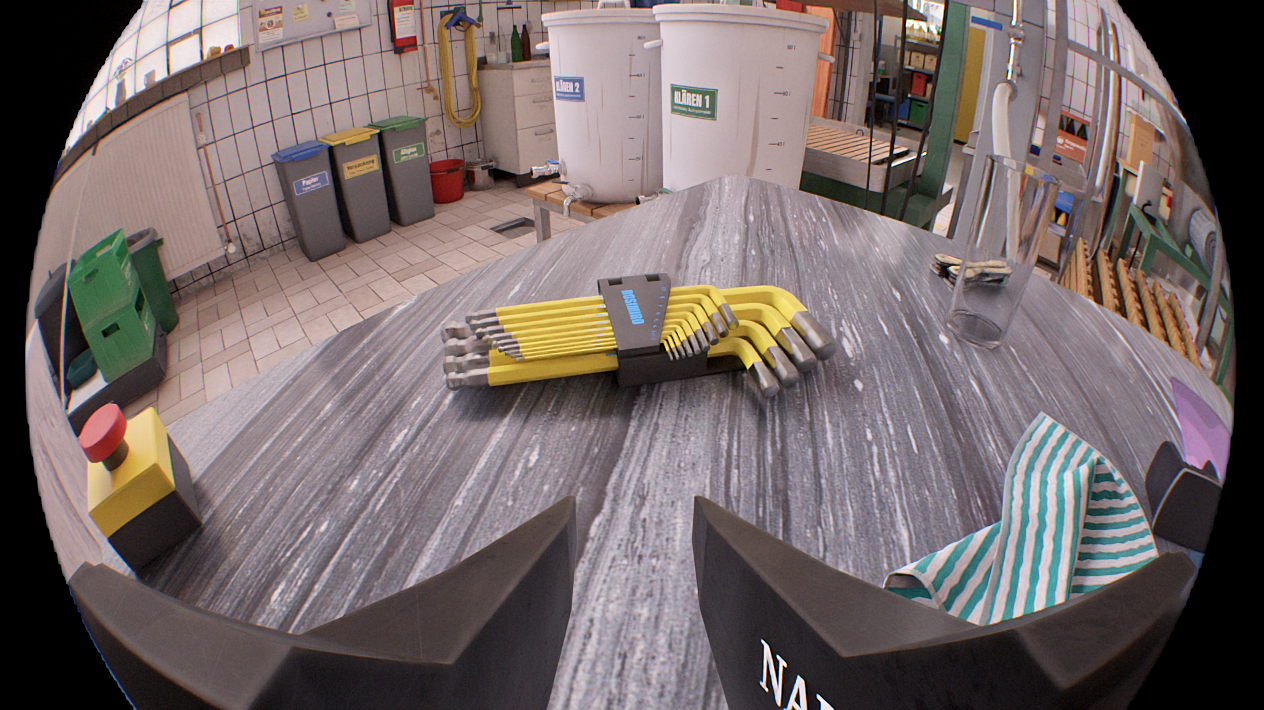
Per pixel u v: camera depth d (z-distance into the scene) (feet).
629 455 0.915
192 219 6.653
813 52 3.720
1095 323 1.325
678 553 0.746
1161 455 0.685
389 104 8.945
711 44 3.586
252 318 6.466
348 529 0.758
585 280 1.467
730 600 0.222
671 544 0.760
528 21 9.951
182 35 5.173
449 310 1.340
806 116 4.110
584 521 0.796
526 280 1.473
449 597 0.165
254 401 1.020
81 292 3.596
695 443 0.938
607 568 0.725
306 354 1.178
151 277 5.612
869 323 1.283
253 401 1.020
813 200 2.126
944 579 0.631
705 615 0.260
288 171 6.886
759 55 3.548
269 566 0.677
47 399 1.809
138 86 4.909
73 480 1.977
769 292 1.272
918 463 0.875
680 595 0.686
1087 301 1.460
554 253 1.626
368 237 8.605
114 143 4.662
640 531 0.780
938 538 0.733
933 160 5.131
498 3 9.410
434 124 9.898
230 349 5.791
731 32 3.465
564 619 0.254
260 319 6.430
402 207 8.844
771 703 0.170
